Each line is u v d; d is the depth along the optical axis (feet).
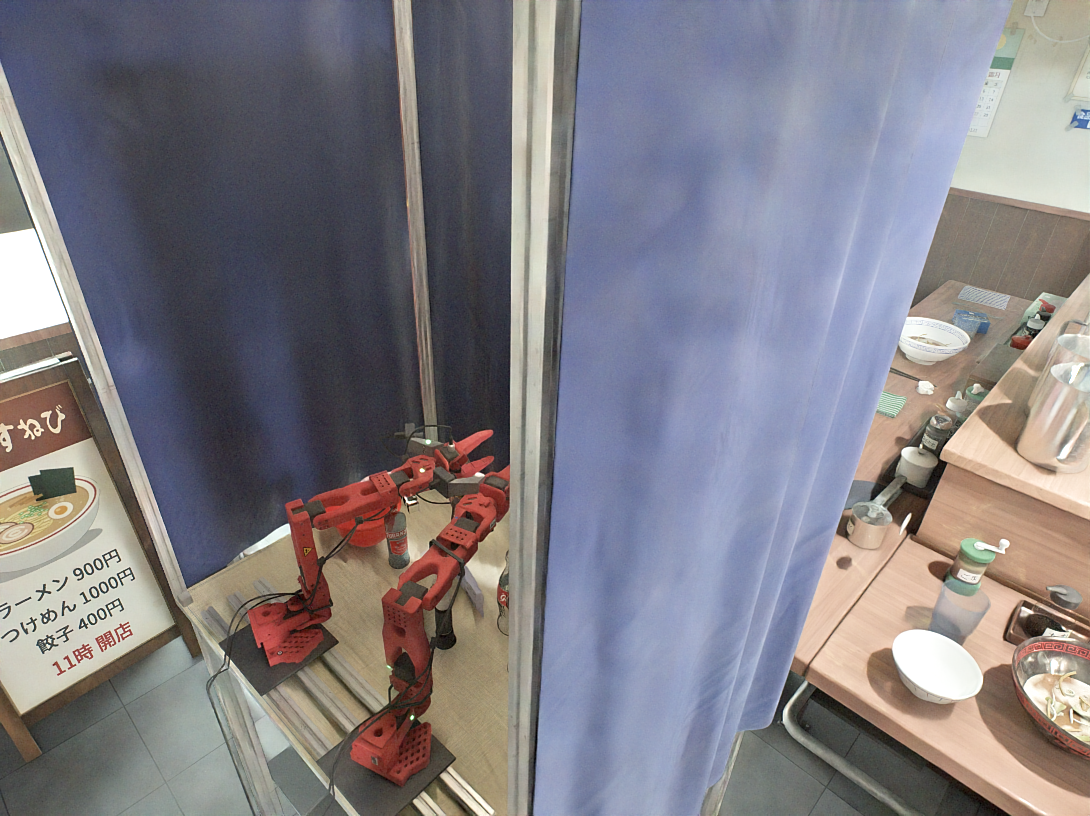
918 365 6.579
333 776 2.858
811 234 1.407
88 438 5.625
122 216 3.080
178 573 3.854
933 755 3.296
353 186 3.874
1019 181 9.842
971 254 10.606
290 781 4.964
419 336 4.606
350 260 4.086
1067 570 3.895
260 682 3.404
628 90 0.822
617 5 0.756
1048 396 3.819
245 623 3.815
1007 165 9.872
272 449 4.198
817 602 4.011
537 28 0.798
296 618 3.522
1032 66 9.276
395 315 4.435
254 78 3.268
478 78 3.533
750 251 1.149
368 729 2.957
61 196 2.863
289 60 3.370
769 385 1.594
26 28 2.594
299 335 3.993
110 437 5.733
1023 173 9.775
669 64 0.844
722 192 1.013
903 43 1.309
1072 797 3.075
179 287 3.412
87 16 2.734
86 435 5.610
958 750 3.252
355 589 4.047
